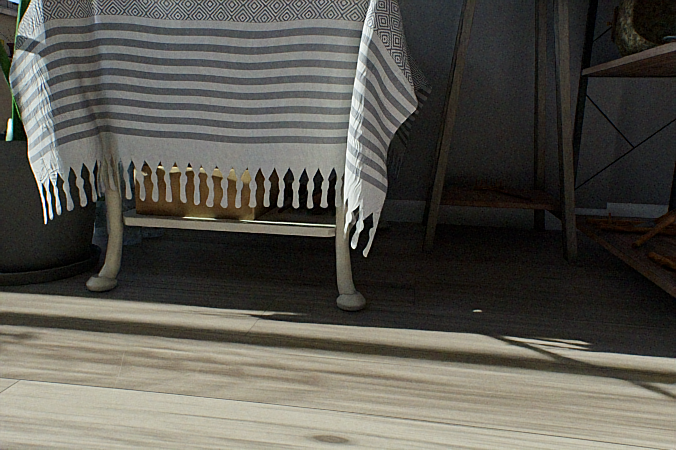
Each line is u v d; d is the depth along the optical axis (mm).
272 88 887
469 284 1155
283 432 604
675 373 775
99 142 976
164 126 927
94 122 976
